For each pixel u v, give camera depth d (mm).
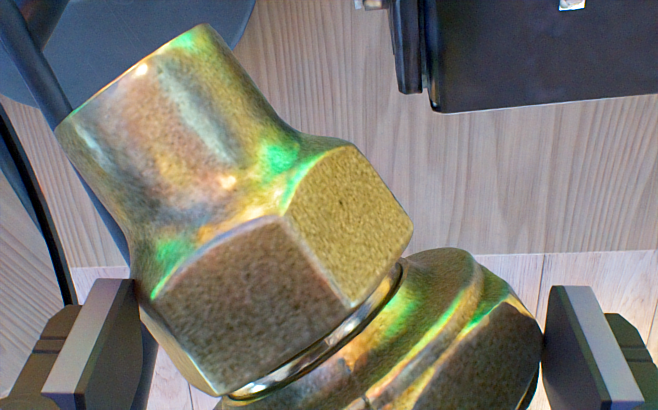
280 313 160
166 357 1570
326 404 160
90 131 163
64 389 138
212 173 163
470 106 248
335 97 410
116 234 339
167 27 371
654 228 458
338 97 410
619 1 231
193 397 1631
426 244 461
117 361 158
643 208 451
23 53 295
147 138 161
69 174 432
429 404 155
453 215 451
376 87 407
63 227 450
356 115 416
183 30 373
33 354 153
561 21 234
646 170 437
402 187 440
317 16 387
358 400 155
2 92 391
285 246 158
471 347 163
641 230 459
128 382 167
